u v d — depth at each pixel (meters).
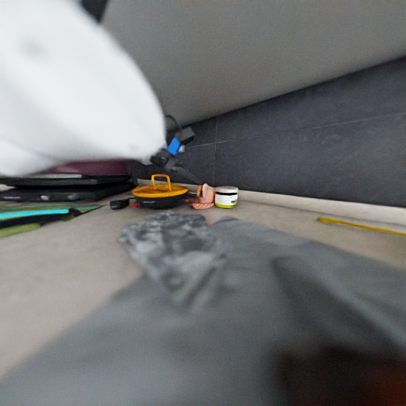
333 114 0.229
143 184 0.813
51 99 0.054
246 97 0.270
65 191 0.354
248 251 0.149
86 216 0.258
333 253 0.146
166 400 0.053
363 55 0.170
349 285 0.106
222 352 0.067
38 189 0.366
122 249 0.152
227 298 0.094
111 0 0.116
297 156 0.286
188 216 0.242
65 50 0.053
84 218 0.248
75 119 0.062
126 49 0.163
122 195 0.467
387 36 0.146
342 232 0.197
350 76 0.202
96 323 0.079
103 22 0.134
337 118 0.228
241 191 0.396
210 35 0.146
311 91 0.234
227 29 0.140
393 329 0.071
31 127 0.073
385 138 0.206
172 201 0.287
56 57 0.051
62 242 0.166
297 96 0.247
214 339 0.072
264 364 0.062
